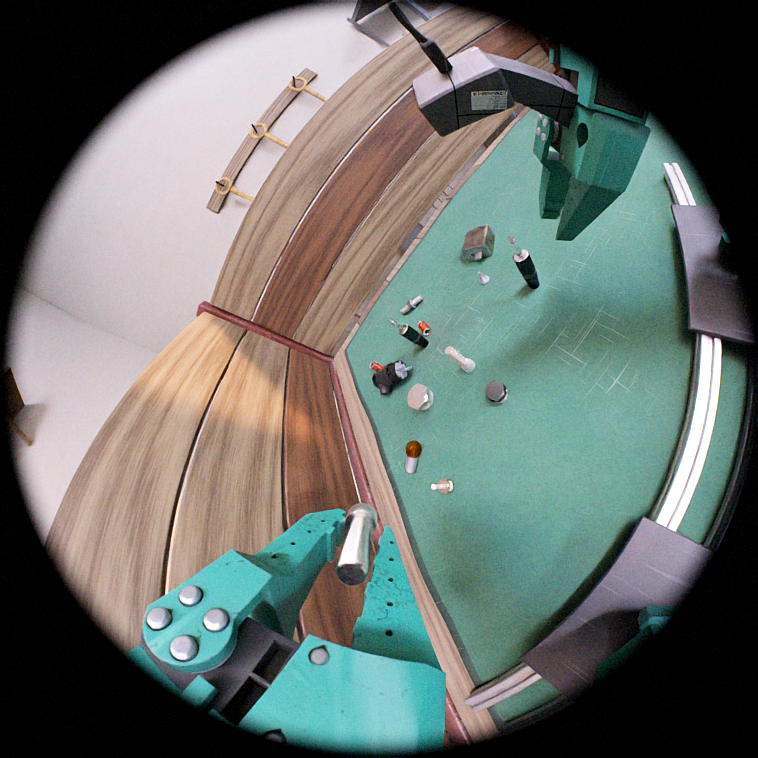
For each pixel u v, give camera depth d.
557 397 0.167
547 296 0.200
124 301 0.950
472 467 0.214
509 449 0.189
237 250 0.398
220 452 0.228
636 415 0.103
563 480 0.138
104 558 0.054
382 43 0.429
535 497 0.151
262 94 0.558
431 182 0.429
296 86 0.580
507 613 0.112
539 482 0.154
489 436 0.212
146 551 0.090
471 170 0.413
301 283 0.500
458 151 0.383
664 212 0.075
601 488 0.109
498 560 0.148
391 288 0.517
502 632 0.103
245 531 0.175
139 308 1.044
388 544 0.071
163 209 0.773
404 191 0.431
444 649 0.126
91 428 0.571
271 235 0.408
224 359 0.361
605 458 0.115
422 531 0.227
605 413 0.126
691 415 0.056
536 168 0.240
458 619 0.140
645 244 0.103
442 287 0.360
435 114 0.055
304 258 0.466
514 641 0.090
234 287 0.445
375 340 0.487
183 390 0.250
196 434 0.223
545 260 0.210
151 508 0.121
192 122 0.500
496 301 0.259
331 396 0.506
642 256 0.107
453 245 0.374
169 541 0.117
